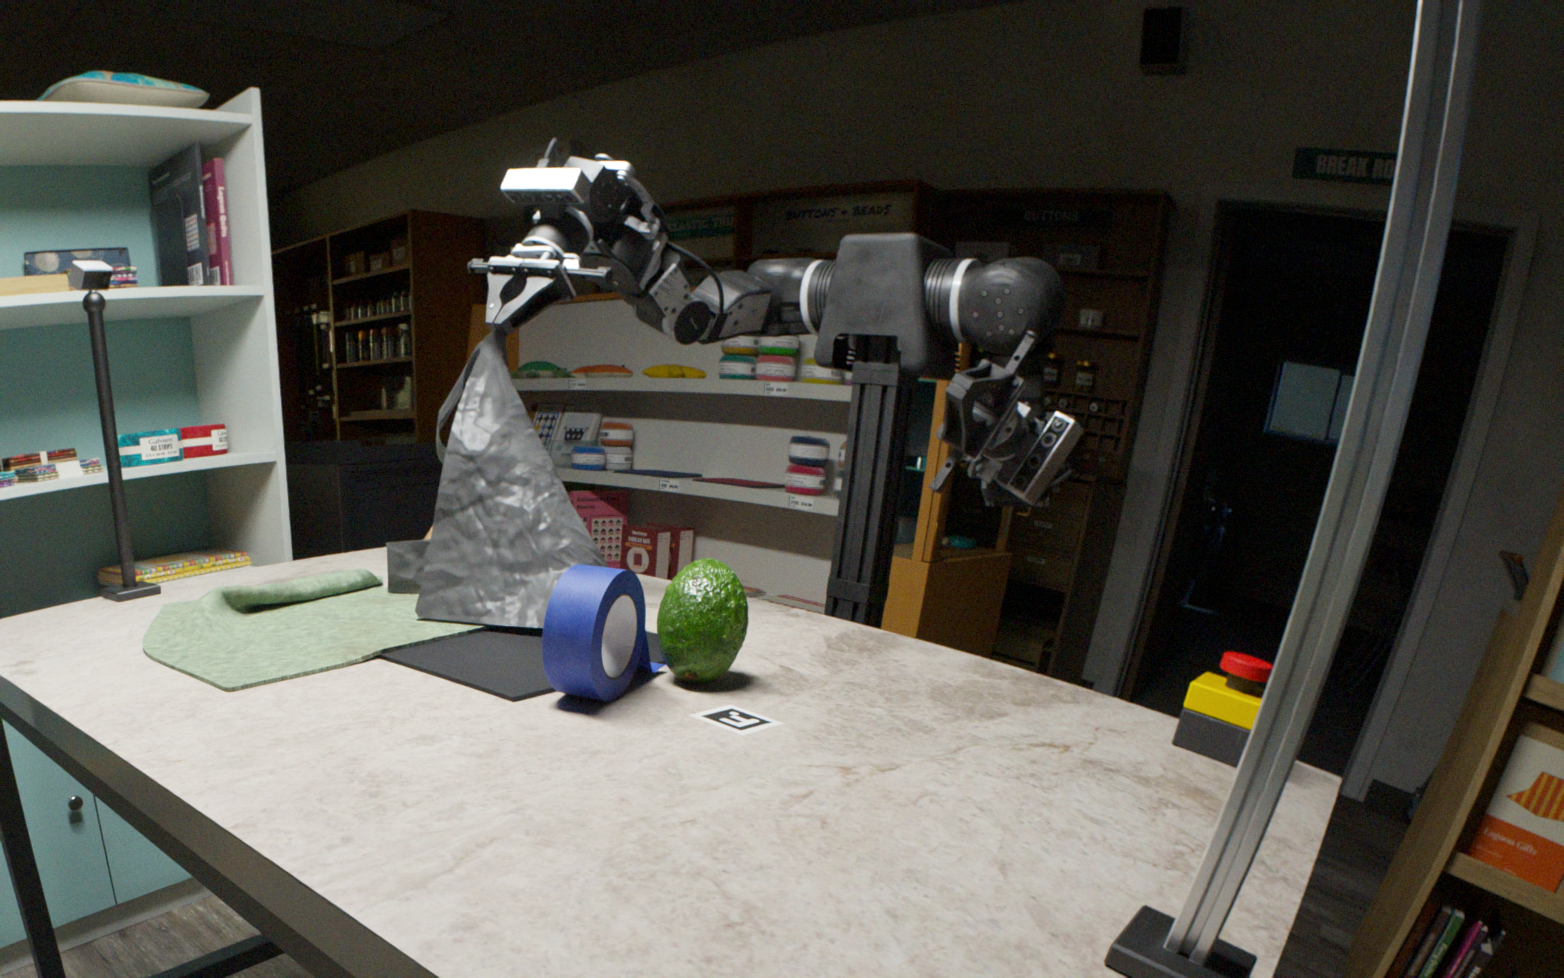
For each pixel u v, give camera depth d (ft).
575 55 10.769
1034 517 9.008
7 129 3.765
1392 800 7.716
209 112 4.043
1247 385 16.851
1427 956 4.062
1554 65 3.377
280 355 19.743
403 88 12.352
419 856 1.471
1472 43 0.387
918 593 6.032
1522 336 4.844
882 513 3.269
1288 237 12.424
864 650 2.565
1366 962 4.519
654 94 11.423
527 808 1.611
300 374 20.270
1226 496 18.553
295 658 2.497
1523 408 5.127
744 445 7.536
